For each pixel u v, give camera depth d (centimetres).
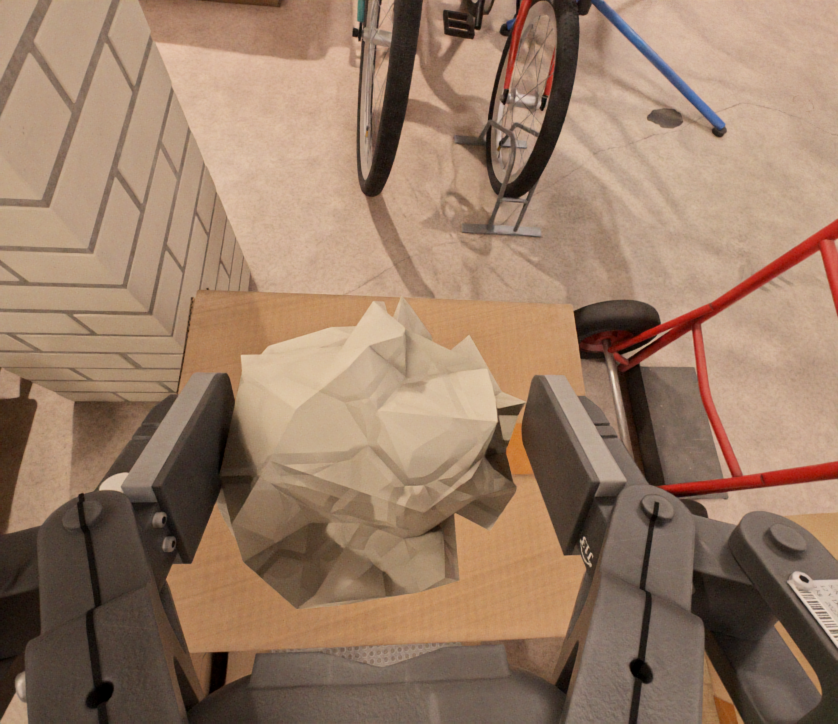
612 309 97.2
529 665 92.2
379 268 122.1
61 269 51.2
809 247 67.0
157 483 7.4
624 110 157.3
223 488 9.9
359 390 8.9
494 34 164.0
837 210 151.9
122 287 55.8
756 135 161.0
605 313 97.4
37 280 53.2
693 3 187.0
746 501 110.5
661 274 132.8
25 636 6.6
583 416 9.5
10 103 36.8
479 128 145.6
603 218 138.0
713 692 59.8
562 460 9.2
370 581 10.4
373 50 129.1
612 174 145.2
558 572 38.8
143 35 58.4
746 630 7.3
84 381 88.1
